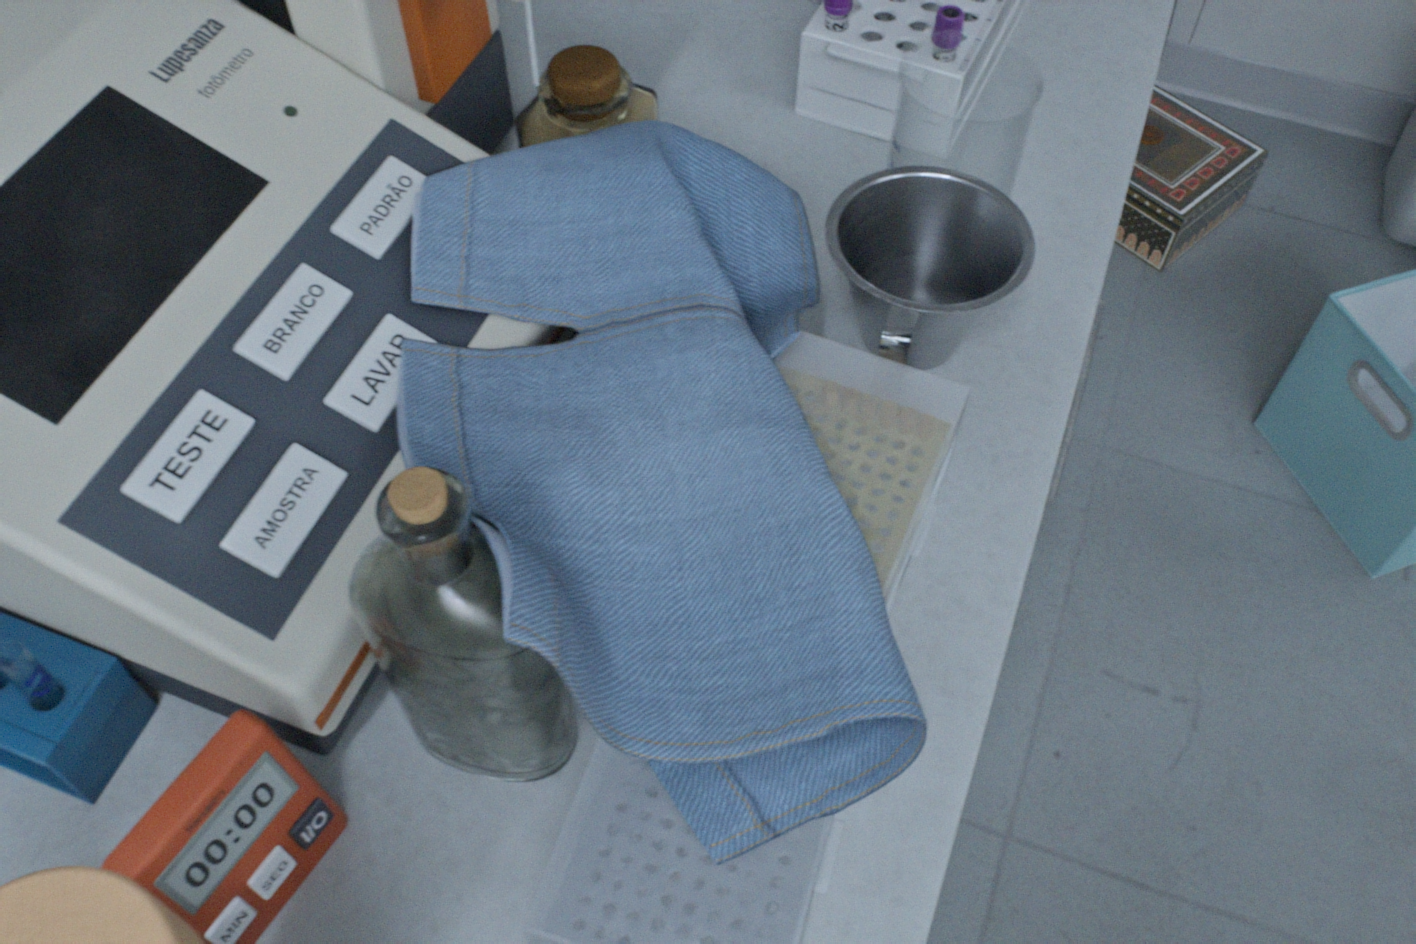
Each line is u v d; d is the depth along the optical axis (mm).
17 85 484
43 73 490
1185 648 1534
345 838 472
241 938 441
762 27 785
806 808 420
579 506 464
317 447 470
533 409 493
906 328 537
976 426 596
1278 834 1393
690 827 417
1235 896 1351
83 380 445
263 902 446
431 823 477
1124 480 1685
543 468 471
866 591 428
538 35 777
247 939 444
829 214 578
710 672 436
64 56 497
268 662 430
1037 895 1350
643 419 486
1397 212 1944
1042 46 778
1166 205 1847
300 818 449
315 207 514
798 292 583
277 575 441
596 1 800
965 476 578
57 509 423
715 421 479
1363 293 1551
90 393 444
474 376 501
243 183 505
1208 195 1862
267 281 491
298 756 492
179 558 432
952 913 1338
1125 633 1545
